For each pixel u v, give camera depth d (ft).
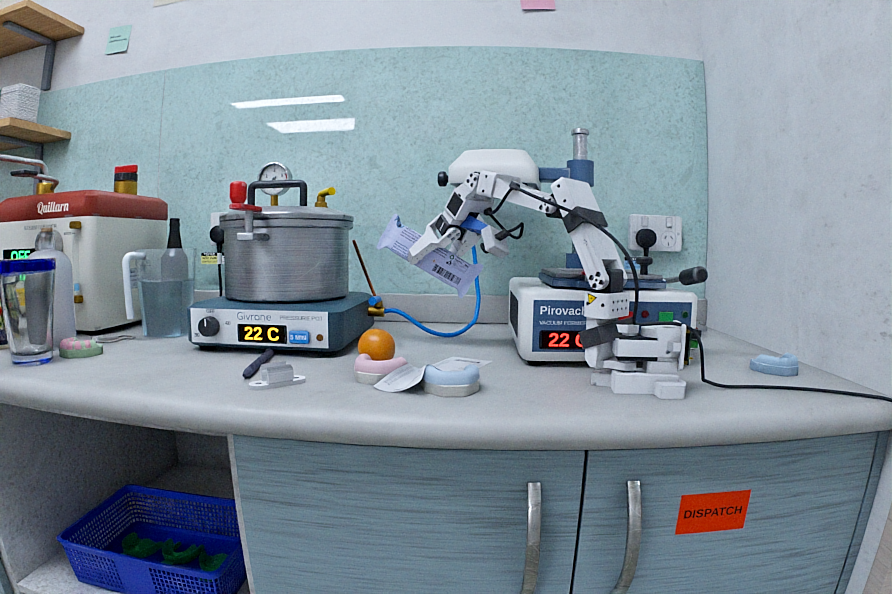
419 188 3.454
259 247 2.354
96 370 1.870
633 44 3.300
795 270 2.299
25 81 3.521
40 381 1.640
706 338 2.917
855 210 1.806
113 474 2.898
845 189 1.867
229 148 3.484
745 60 2.670
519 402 1.704
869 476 1.564
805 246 2.206
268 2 3.380
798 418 1.488
